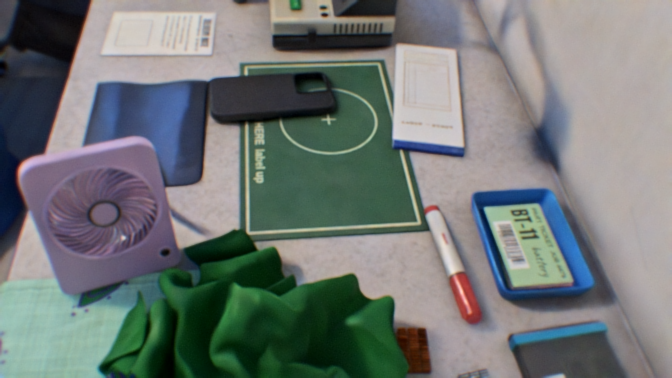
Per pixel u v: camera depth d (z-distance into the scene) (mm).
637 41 526
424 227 618
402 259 592
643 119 524
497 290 574
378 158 682
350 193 644
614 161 571
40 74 1957
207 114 720
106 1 872
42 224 492
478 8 914
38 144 1743
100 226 514
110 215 513
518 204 645
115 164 493
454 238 614
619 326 555
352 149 690
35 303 534
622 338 547
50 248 505
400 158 684
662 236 506
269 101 717
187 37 820
